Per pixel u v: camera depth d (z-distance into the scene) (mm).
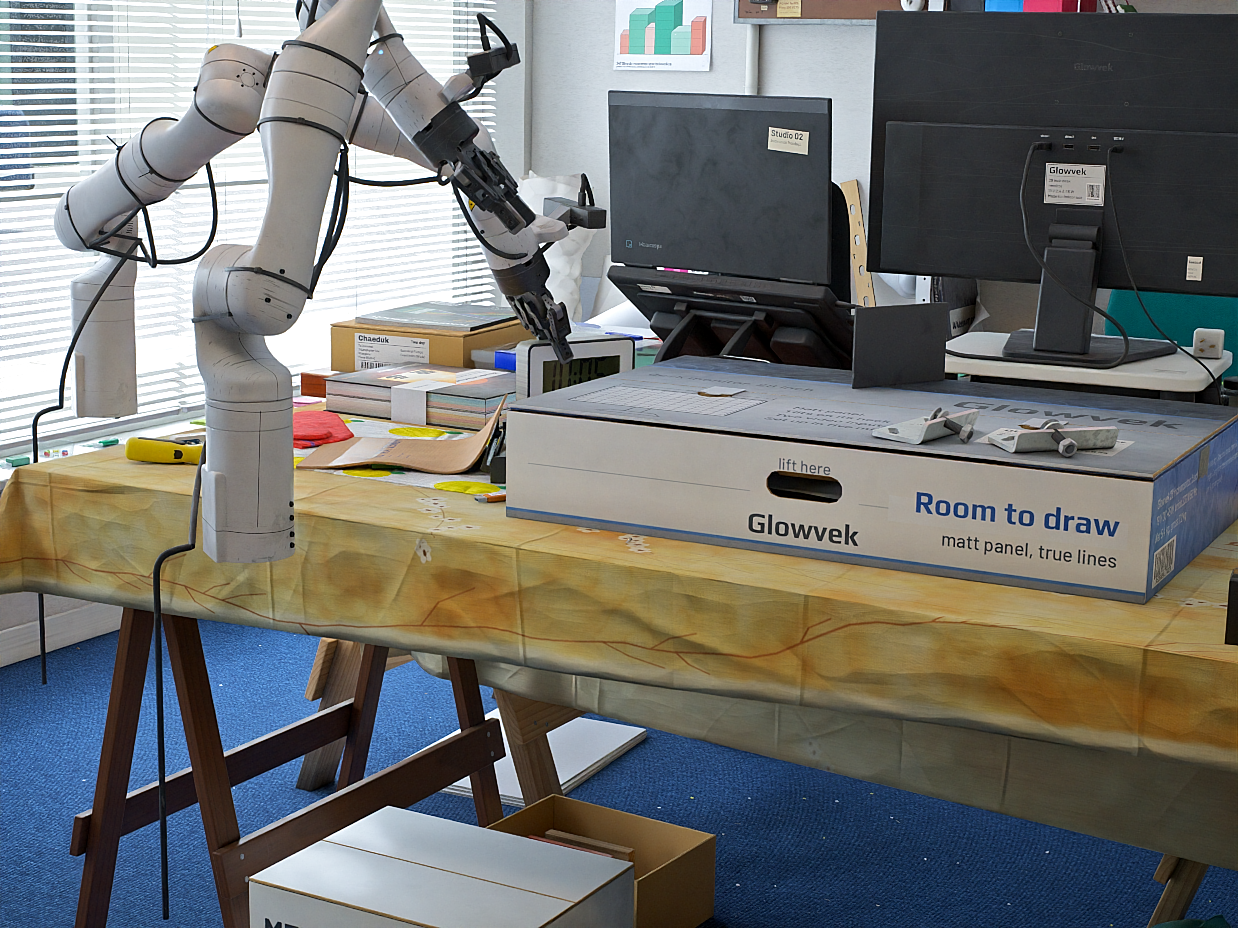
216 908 3120
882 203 3065
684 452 2295
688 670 2180
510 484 2408
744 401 2436
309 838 2804
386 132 2700
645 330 3961
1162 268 2862
